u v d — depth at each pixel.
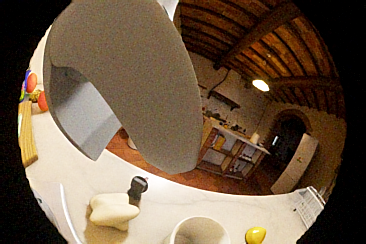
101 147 0.072
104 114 0.073
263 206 0.180
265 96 3.634
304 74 0.844
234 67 3.151
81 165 0.115
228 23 1.247
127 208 0.083
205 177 1.639
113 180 0.138
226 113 4.114
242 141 1.692
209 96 3.895
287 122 6.501
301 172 0.974
